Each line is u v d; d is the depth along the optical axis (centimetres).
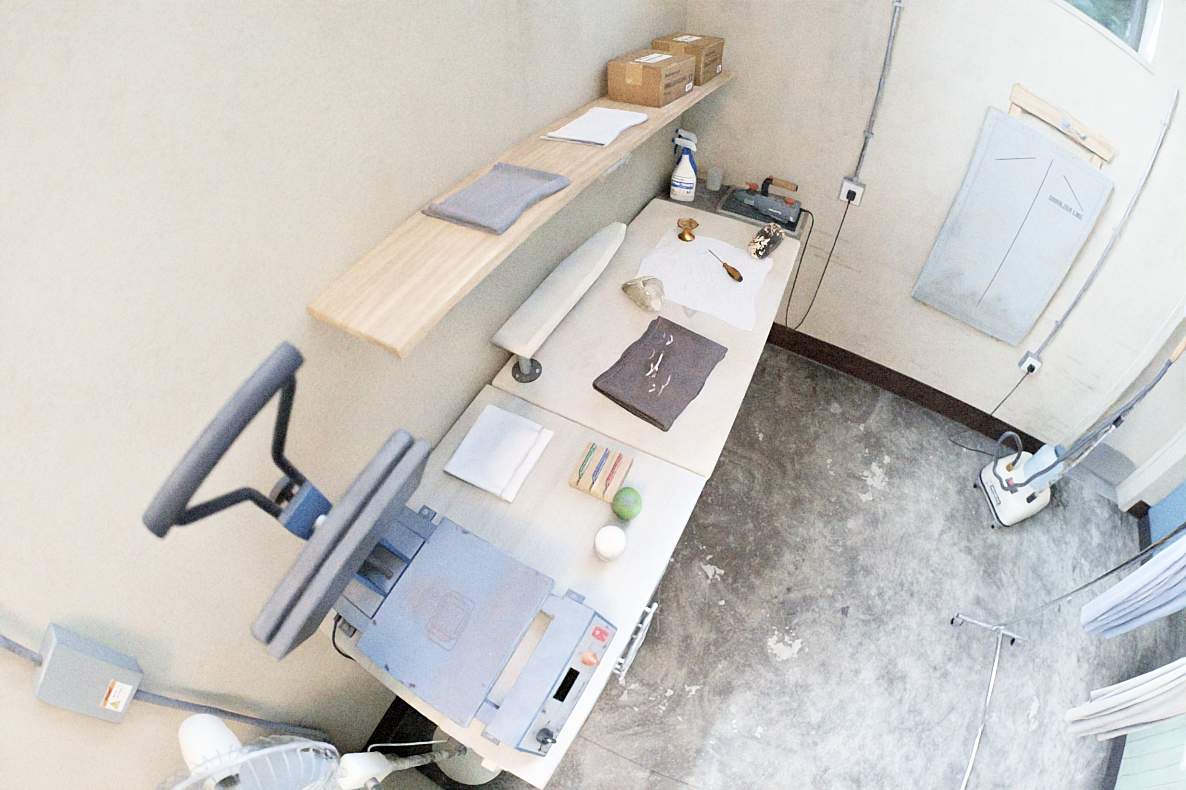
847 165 155.3
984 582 160.5
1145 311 103.3
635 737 139.2
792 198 179.7
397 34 53.7
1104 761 83.0
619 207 157.5
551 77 93.0
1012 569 161.5
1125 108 62.7
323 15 41.0
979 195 126.9
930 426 213.3
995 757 110.3
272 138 45.5
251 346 56.4
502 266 110.3
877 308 196.4
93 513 34.7
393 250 70.4
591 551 95.1
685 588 173.0
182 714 50.4
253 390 34.3
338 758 47.6
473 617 75.1
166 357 43.0
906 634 152.9
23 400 22.4
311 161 53.2
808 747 131.4
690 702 146.3
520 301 124.3
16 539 21.3
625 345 129.3
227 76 34.4
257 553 67.4
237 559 63.0
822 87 136.4
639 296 136.2
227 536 60.1
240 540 63.1
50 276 23.0
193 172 37.1
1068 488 182.3
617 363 120.7
